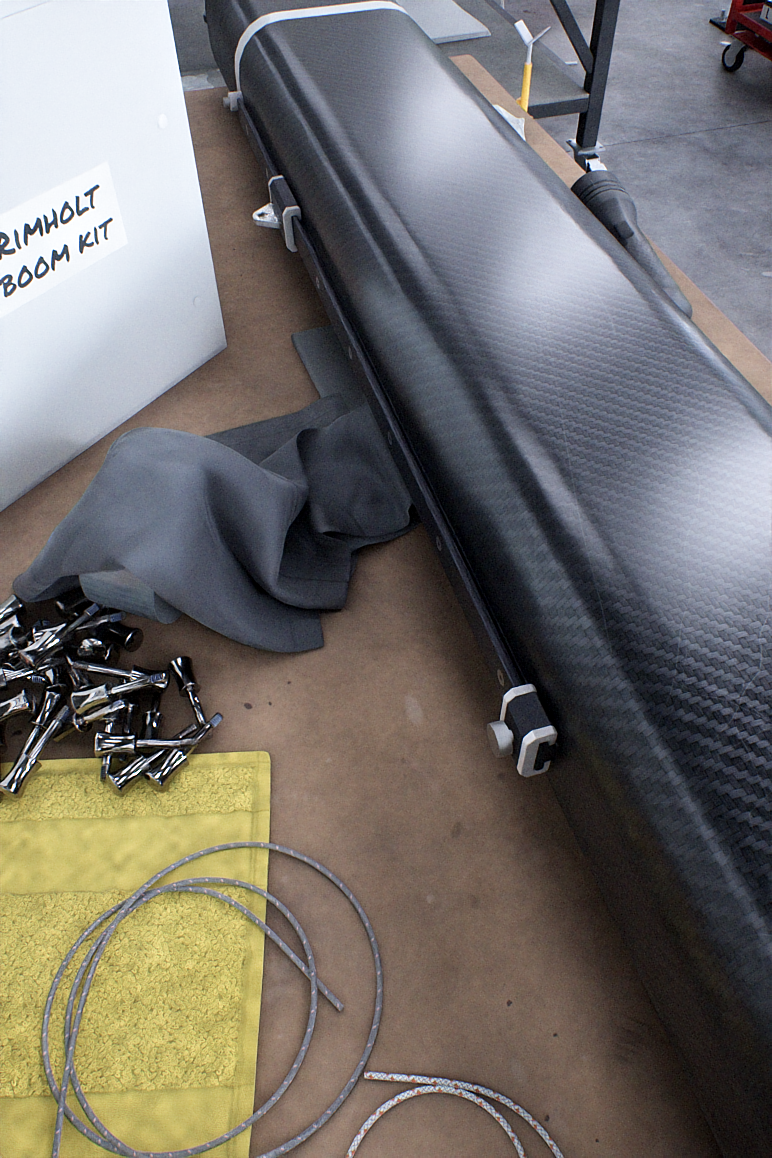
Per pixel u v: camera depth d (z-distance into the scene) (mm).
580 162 2769
